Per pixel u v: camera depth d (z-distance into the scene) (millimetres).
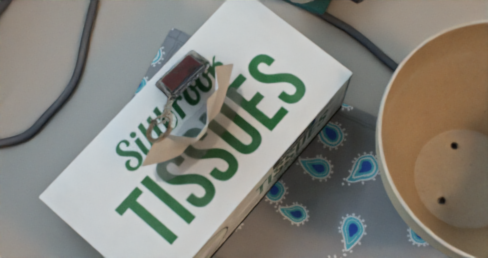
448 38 557
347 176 634
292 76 574
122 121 564
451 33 551
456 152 634
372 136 645
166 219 541
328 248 615
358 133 646
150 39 676
